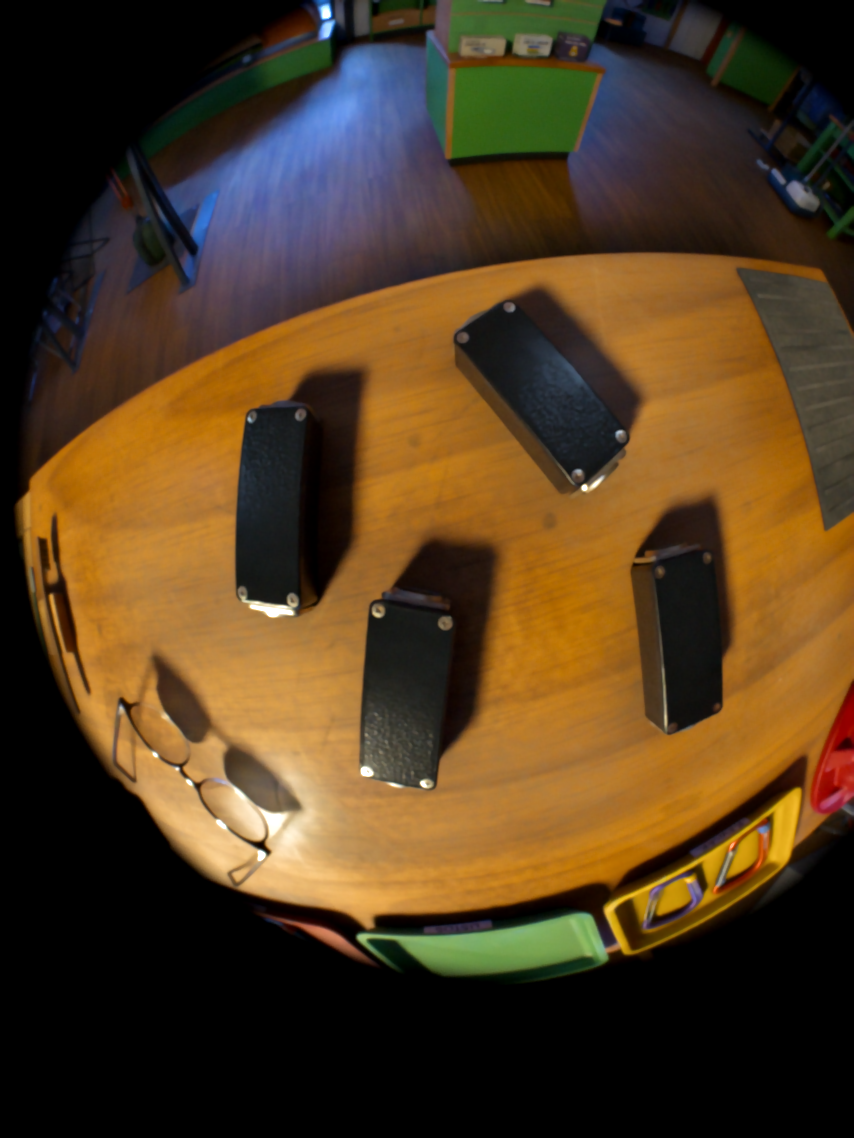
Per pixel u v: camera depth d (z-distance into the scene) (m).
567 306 0.240
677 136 1.683
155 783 0.134
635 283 0.250
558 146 1.353
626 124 1.631
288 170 1.324
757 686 0.207
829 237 1.742
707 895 0.158
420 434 0.214
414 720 0.158
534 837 0.174
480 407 0.221
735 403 0.242
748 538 0.225
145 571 0.176
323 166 1.339
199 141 1.373
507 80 0.949
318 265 1.228
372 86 1.535
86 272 1.102
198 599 0.180
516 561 0.208
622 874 0.168
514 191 1.383
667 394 0.236
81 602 0.155
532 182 1.407
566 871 0.168
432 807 0.173
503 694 0.193
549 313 0.237
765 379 0.250
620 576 0.212
